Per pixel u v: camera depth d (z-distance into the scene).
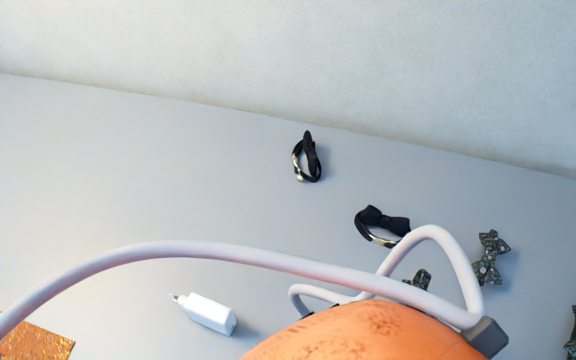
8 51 0.985
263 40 0.784
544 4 0.580
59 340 0.584
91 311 0.617
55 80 1.033
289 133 0.853
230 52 0.827
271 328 0.608
